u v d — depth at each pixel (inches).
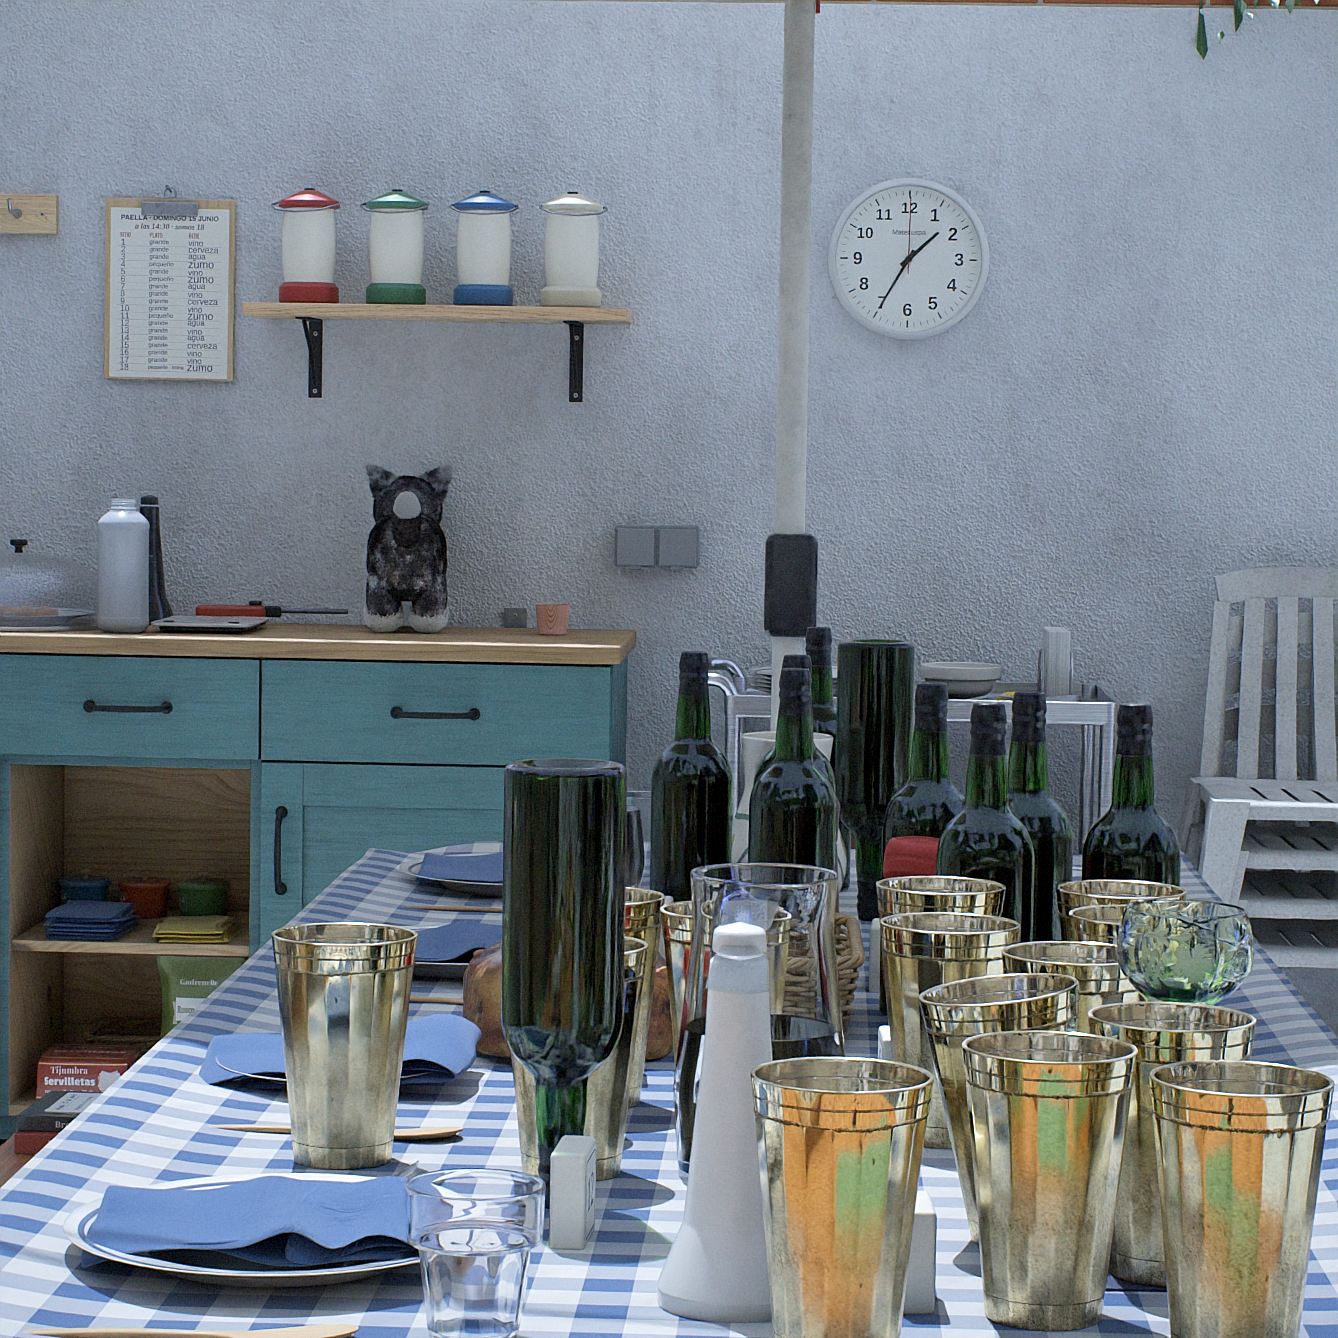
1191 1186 71.94
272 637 219.89
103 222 234.19
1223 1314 71.99
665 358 233.07
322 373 234.23
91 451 235.36
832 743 133.97
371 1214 80.24
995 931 93.65
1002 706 107.04
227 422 234.78
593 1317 76.01
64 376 235.07
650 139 232.05
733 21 231.23
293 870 219.21
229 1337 73.34
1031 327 231.77
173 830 236.23
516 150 232.53
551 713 217.71
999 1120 75.13
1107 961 91.13
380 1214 80.00
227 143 233.40
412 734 218.22
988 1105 75.30
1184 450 231.89
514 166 232.61
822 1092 70.71
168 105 233.40
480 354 233.63
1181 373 231.52
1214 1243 71.81
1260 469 231.74
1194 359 231.42
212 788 235.89
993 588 233.16
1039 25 230.30
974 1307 77.44
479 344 233.59
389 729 218.26
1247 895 215.03
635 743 235.06
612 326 233.08
